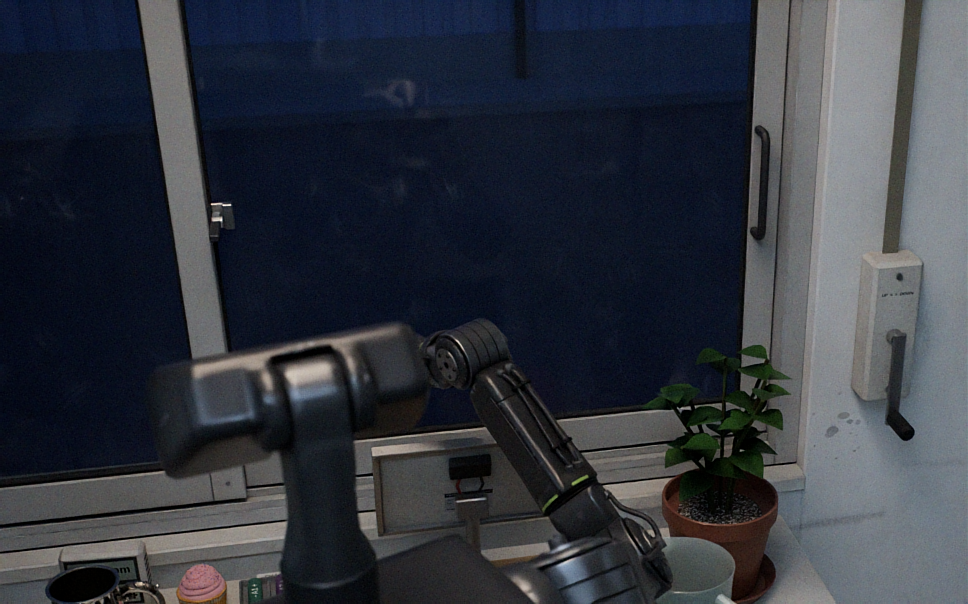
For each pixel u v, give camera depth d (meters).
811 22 1.737
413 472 1.662
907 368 1.903
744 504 1.805
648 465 1.971
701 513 1.783
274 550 1.841
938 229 1.877
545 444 1.471
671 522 1.751
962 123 1.815
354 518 0.904
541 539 1.947
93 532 1.813
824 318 1.897
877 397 1.912
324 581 0.911
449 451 1.634
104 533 1.818
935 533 2.110
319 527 0.892
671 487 1.814
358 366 0.874
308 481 0.876
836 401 1.961
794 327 1.926
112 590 1.600
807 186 1.836
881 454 2.021
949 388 1.998
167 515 1.827
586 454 1.977
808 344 1.929
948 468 2.061
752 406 1.727
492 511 1.762
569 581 1.085
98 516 1.835
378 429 0.955
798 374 1.962
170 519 1.832
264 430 0.854
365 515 1.885
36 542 1.800
